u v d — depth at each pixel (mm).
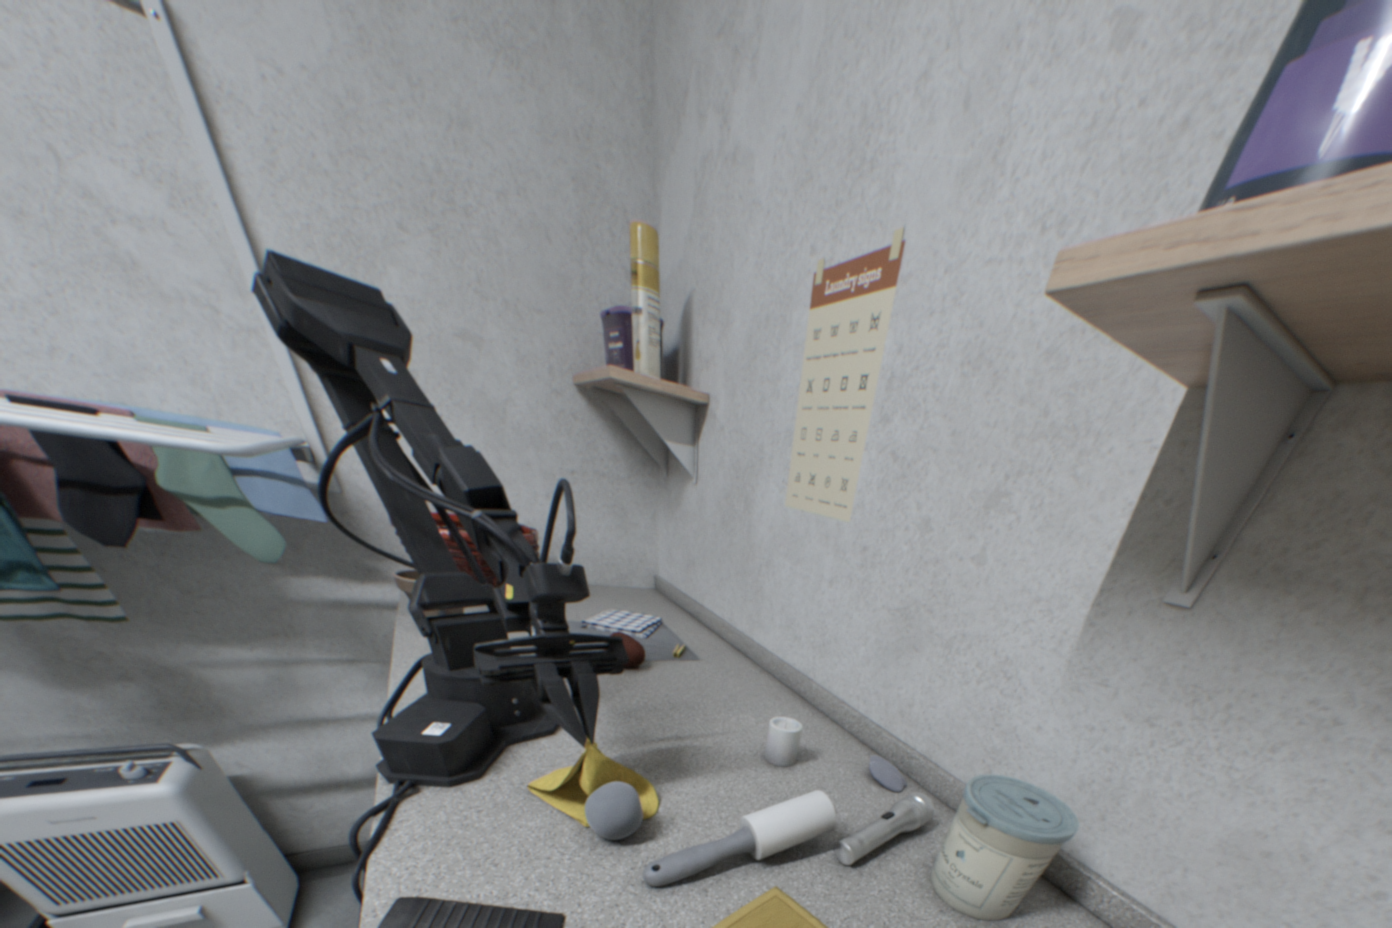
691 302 1002
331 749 1343
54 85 689
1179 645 428
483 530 465
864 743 806
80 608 897
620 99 946
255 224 829
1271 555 368
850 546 756
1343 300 230
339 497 1068
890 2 522
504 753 609
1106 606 470
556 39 871
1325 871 380
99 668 1037
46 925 1221
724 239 861
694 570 1281
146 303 821
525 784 563
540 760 609
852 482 722
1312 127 232
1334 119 227
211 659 1116
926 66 504
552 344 1097
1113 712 486
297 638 1171
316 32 760
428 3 792
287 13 741
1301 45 231
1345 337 263
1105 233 410
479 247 964
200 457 779
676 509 1295
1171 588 420
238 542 856
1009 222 470
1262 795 402
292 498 951
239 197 808
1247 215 209
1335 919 381
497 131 896
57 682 1018
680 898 454
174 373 874
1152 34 362
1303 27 230
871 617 751
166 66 710
